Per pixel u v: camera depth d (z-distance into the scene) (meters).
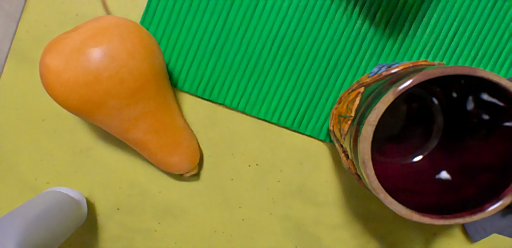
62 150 0.302
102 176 0.306
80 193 0.306
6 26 1.011
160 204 0.310
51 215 0.251
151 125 0.253
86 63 0.221
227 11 0.282
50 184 0.307
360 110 0.220
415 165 0.290
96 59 0.221
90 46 0.222
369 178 0.205
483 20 0.285
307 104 0.294
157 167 0.305
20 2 1.002
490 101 0.227
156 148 0.264
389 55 0.288
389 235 0.316
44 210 0.251
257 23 0.284
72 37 0.229
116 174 0.306
